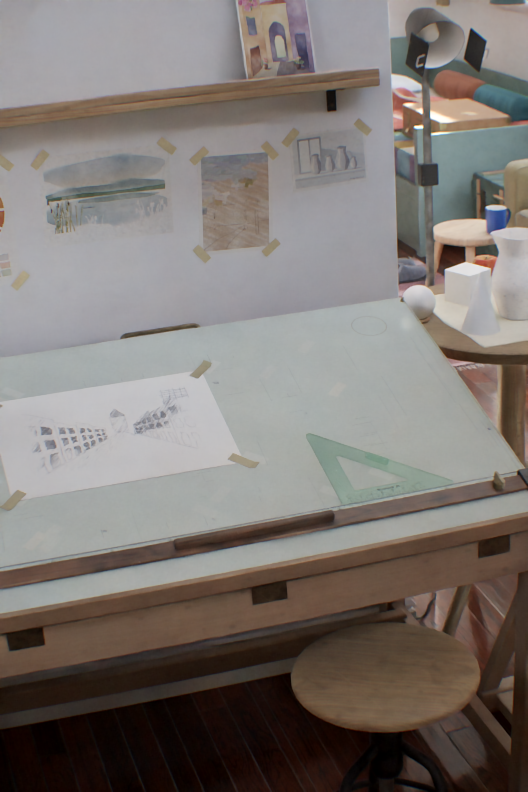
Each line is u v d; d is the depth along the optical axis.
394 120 7.159
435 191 6.417
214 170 2.878
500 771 2.915
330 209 2.983
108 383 2.707
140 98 2.697
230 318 3.005
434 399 2.680
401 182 6.581
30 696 3.003
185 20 2.753
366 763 2.425
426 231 3.712
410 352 2.809
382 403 2.667
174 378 2.720
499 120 6.452
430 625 3.499
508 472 2.503
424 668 2.388
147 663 3.078
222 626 2.314
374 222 3.022
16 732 3.157
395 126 7.026
